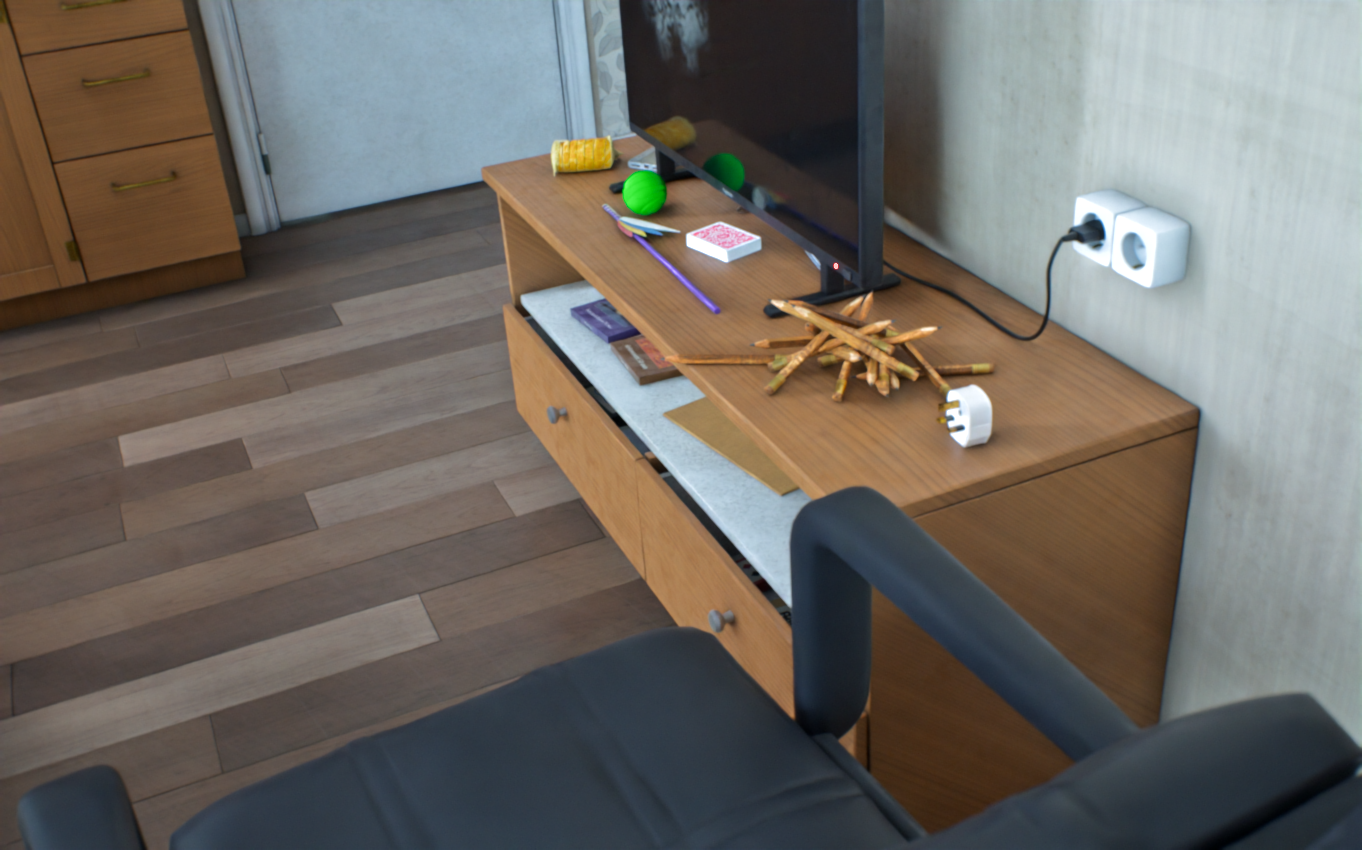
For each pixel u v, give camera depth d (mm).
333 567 2236
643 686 1173
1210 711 619
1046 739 1601
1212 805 570
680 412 2006
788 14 1636
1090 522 1471
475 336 2945
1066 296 1632
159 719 1942
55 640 2119
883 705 1463
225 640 2089
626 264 1905
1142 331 1523
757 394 1558
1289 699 619
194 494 2464
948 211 1819
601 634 2038
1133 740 607
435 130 3648
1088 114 1513
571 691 1178
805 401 1537
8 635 2138
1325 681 1402
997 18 1617
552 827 1040
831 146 1622
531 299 2397
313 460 2538
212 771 1844
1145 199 1464
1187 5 1338
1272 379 1362
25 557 2325
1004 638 900
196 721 1933
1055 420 1464
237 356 2941
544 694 1176
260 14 3350
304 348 2952
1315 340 1299
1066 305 1637
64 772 1862
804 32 1611
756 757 1099
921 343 1638
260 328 3056
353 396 2746
